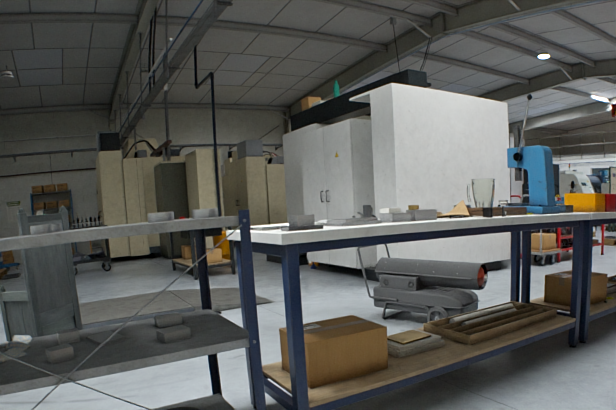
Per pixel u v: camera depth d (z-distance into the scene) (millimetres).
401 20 9428
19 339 1624
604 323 3310
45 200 12177
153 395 2408
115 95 11455
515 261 3125
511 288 3189
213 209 1547
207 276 2044
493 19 7988
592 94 16129
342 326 2117
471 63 12358
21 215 2457
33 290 2569
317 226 1725
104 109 12310
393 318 3837
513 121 21112
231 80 12255
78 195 12685
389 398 2269
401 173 4934
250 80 12453
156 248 10486
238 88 12998
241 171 11259
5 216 11606
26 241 1161
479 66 12602
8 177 11484
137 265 9110
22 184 11739
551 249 6397
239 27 8805
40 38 7642
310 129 7440
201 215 1529
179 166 9646
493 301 4267
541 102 17359
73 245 12821
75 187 12599
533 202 2588
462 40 10692
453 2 8434
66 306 2876
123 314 4073
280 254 1695
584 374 2374
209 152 9014
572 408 1994
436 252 5368
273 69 11817
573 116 18570
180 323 1814
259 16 8648
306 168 6526
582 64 12136
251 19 8736
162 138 13781
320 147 6120
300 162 7888
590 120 21741
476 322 2666
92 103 12077
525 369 2524
